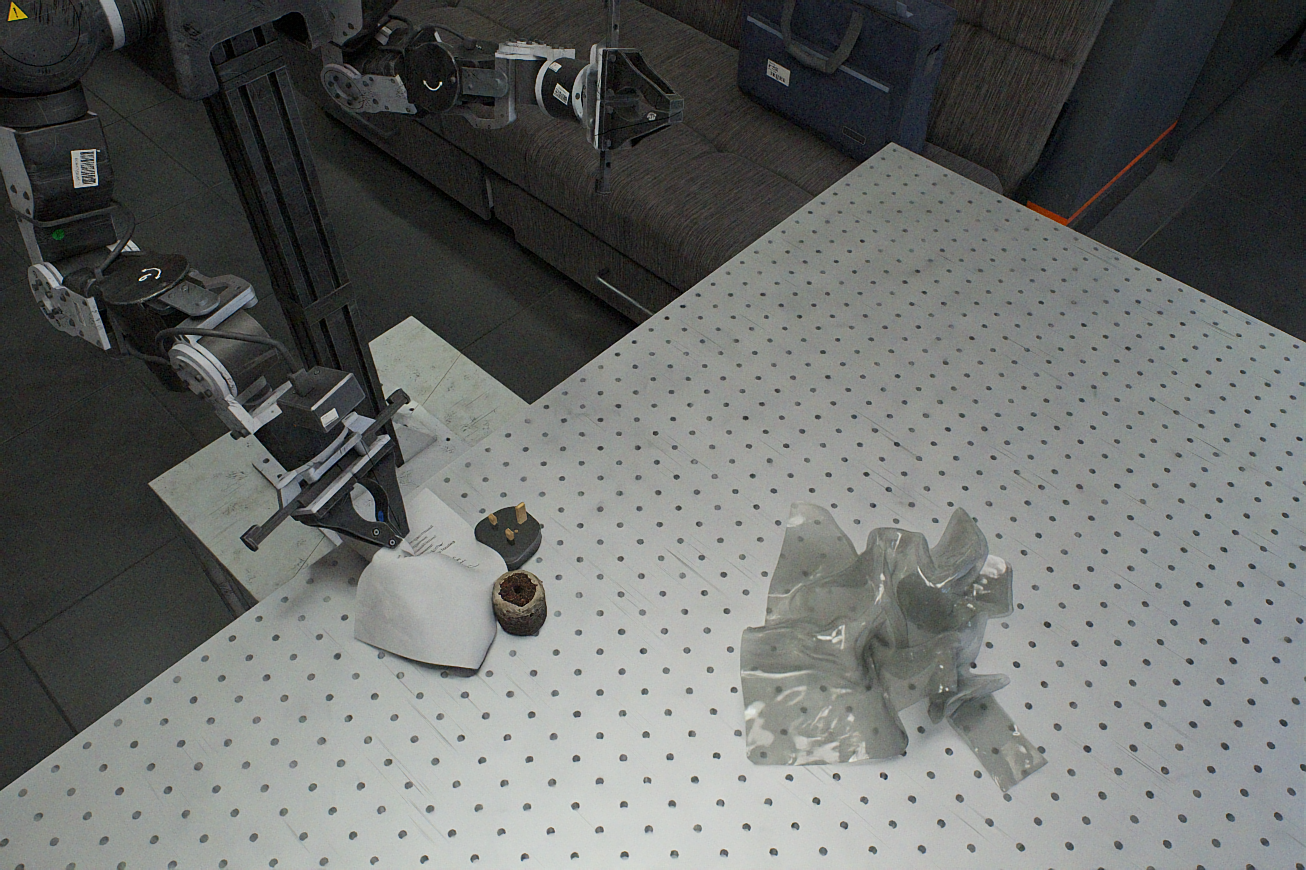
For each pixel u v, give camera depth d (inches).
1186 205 97.54
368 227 94.63
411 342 58.66
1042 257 44.39
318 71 95.83
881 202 47.00
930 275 43.57
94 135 30.45
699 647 31.95
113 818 28.38
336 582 33.42
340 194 97.88
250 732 30.04
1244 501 35.80
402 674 31.48
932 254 44.47
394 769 29.34
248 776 29.18
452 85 37.88
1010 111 72.35
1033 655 31.84
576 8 88.72
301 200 38.37
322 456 29.27
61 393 80.80
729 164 74.32
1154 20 73.34
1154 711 30.64
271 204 37.44
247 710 30.49
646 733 30.28
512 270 90.79
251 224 39.80
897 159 49.09
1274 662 31.73
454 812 28.55
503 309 87.46
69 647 66.23
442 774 29.25
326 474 29.95
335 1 37.55
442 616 30.81
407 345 58.50
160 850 27.83
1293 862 27.80
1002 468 36.70
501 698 30.79
